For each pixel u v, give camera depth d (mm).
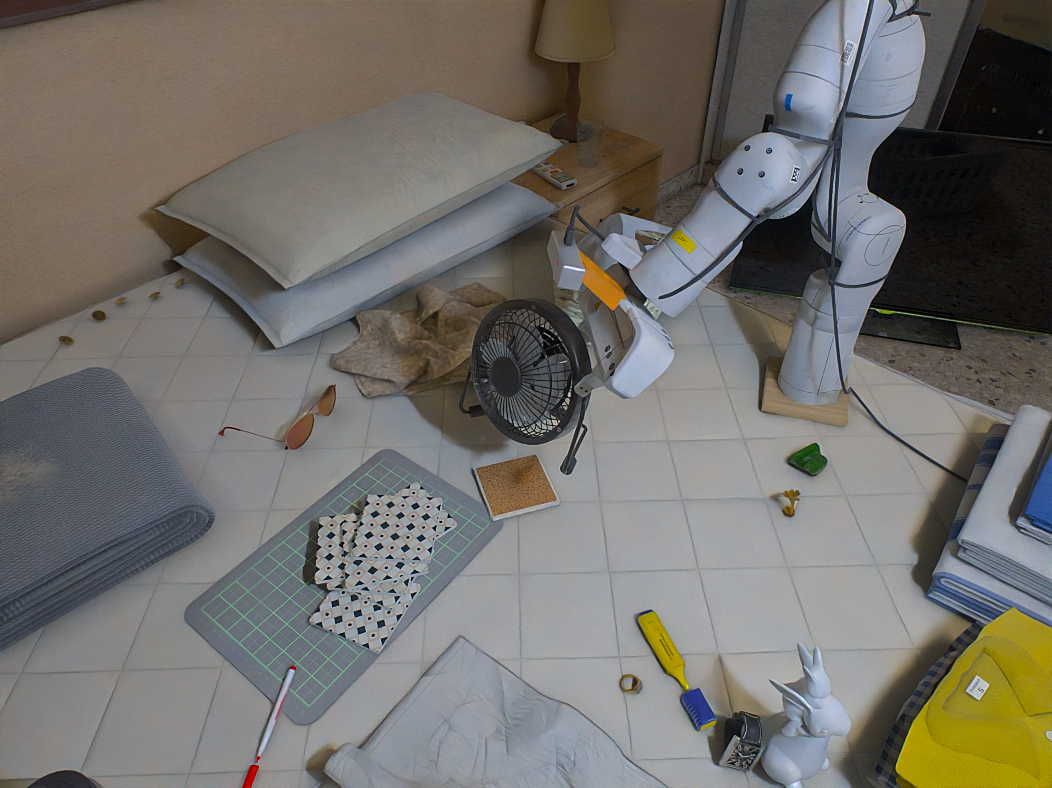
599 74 2254
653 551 960
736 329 1317
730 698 813
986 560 845
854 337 1061
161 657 854
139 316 1362
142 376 1233
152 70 1326
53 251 1345
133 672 841
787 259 2233
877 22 685
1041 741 672
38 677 837
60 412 1042
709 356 1260
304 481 1055
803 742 694
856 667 838
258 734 787
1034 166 1871
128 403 1071
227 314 1364
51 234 1329
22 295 1341
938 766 663
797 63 702
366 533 917
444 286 1428
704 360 1252
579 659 848
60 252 1355
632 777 748
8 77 1175
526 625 881
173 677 836
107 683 831
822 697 662
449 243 1391
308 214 1162
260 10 1416
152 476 949
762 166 697
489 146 1356
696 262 758
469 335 1224
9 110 1197
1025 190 1914
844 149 891
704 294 1400
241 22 1401
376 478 1054
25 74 1190
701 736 782
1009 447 944
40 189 1283
